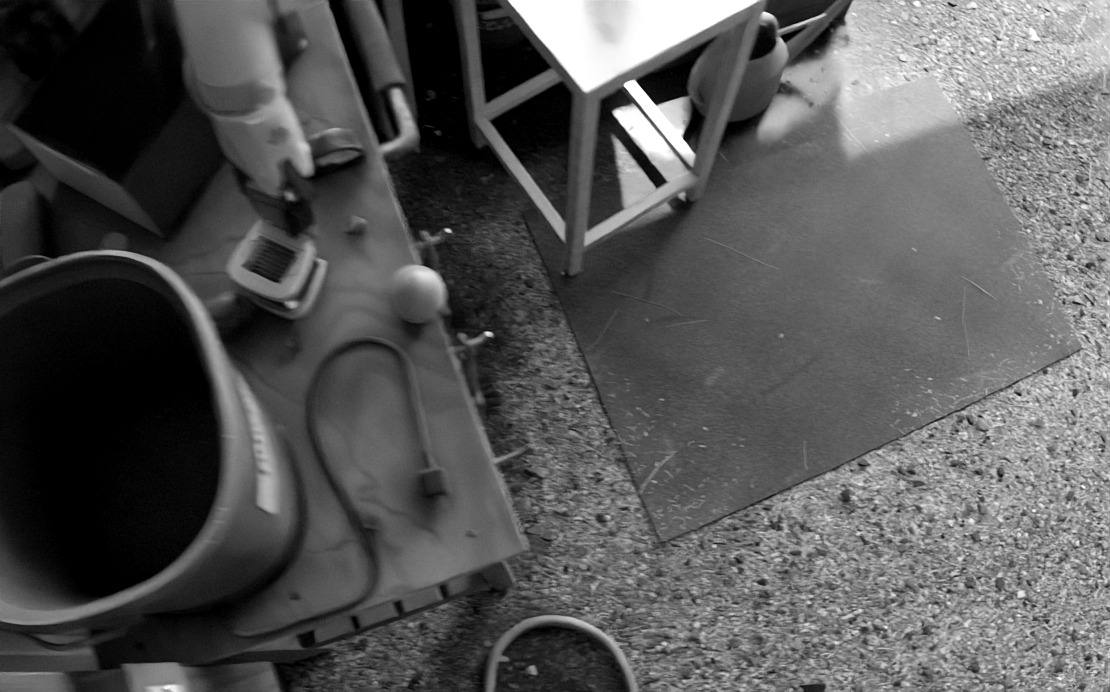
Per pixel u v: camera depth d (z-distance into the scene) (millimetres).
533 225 2040
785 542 1820
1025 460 1864
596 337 1958
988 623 1753
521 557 1815
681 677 1736
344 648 1755
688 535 1829
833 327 1962
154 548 923
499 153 1947
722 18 1356
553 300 1987
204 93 801
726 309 1976
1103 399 1906
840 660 1740
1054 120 2141
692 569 1806
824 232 2034
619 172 2086
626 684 1714
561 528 1834
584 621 1774
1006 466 1861
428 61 2178
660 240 2028
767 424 1896
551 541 1826
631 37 1344
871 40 2203
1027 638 1739
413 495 999
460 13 1618
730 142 2105
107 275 742
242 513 729
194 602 846
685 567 1807
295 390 1037
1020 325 1961
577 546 1815
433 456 998
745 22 1428
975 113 2134
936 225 2040
